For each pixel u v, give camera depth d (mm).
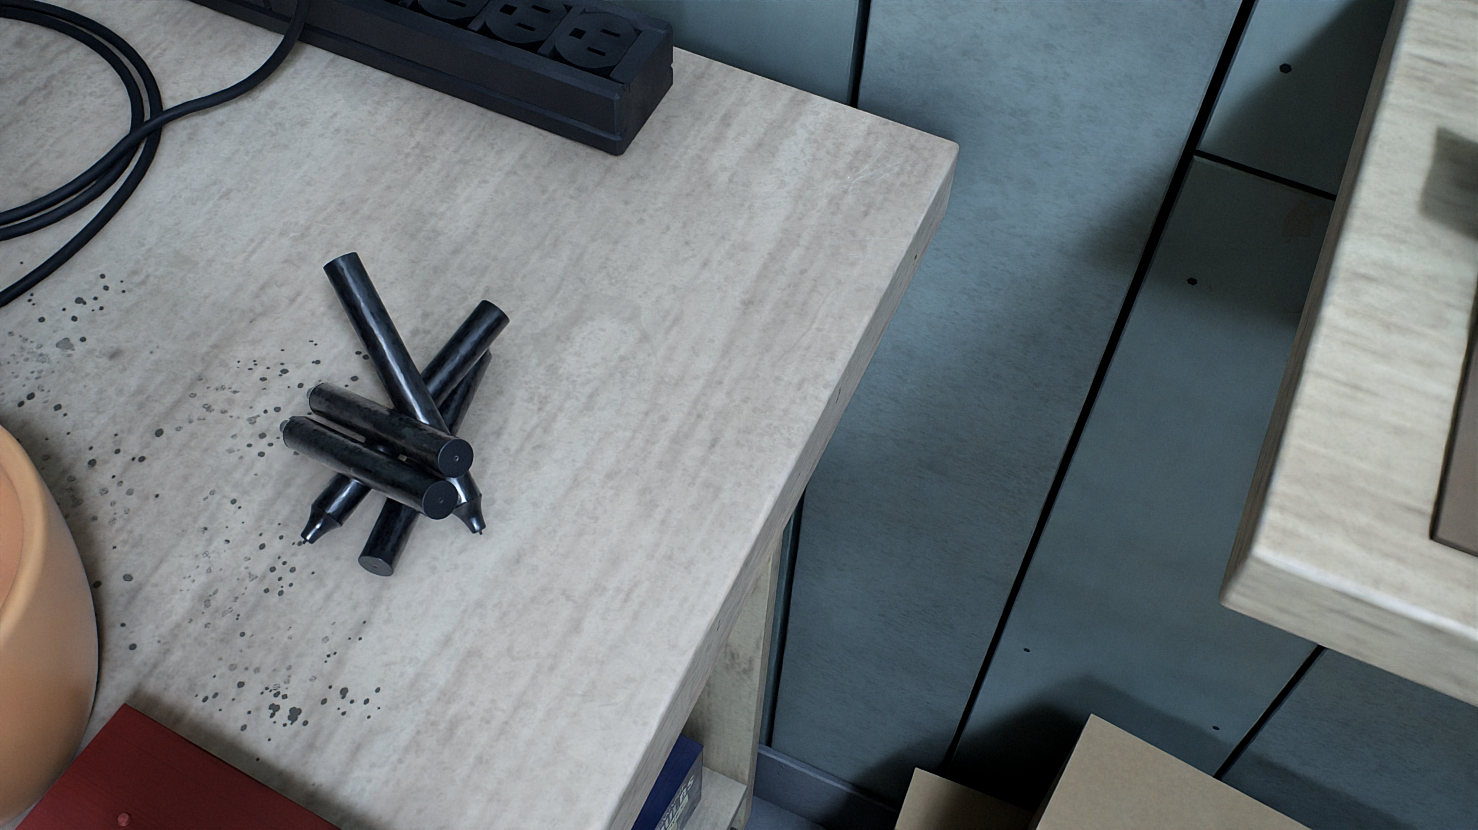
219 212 593
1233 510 786
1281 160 606
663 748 498
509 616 494
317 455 502
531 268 583
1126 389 749
